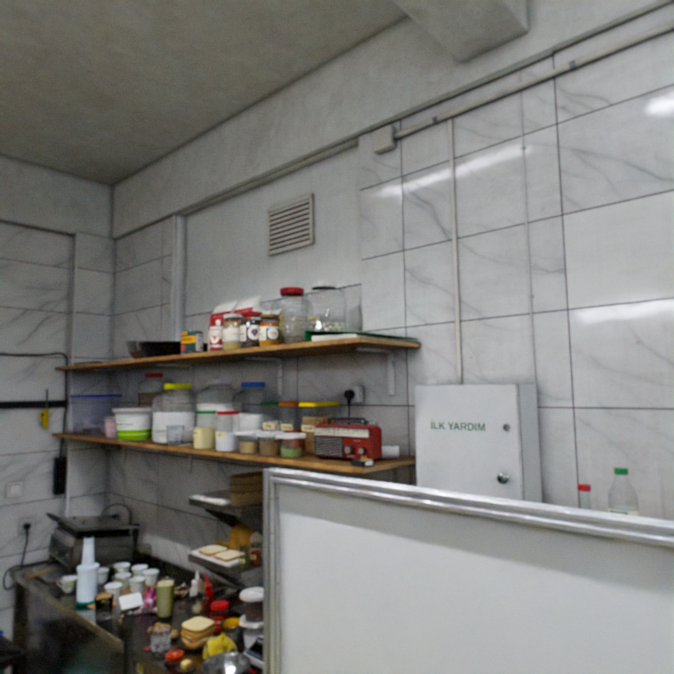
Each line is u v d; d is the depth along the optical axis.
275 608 1.346
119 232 3.679
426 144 2.027
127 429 2.756
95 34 2.188
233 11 2.066
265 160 2.651
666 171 1.480
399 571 1.114
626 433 1.504
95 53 2.310
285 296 2.588
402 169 2.096
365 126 2.220
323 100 2.400
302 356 2.405
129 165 3.450
